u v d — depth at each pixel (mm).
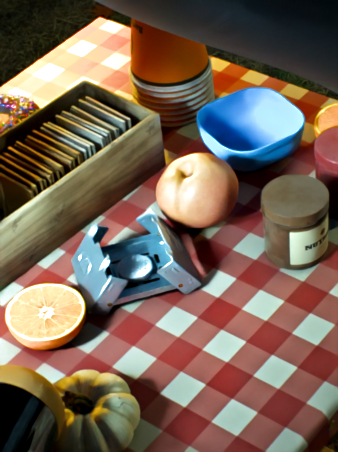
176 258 1000
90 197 1087
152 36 1139
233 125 1188
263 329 982
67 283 1047
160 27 443
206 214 1039
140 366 963
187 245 1071
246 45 443
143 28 1139
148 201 1123
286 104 1158
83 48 1342
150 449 898
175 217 1051
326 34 433
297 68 466
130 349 979
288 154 1135
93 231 1026
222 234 1078
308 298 1005
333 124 1140
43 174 1062
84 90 1166
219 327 989
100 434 866
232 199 1051
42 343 957
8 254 1030
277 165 1147
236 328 986
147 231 1090
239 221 1089
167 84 1172
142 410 928
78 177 1058
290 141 1117
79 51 1338
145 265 1032
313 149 1162
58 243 1081
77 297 989
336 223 1075
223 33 433
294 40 436
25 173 1064
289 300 1005
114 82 1284
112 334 994
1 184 1083
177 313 1006
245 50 450
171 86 1174
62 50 1343
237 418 913
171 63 1157
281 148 1119
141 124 1100
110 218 1109
